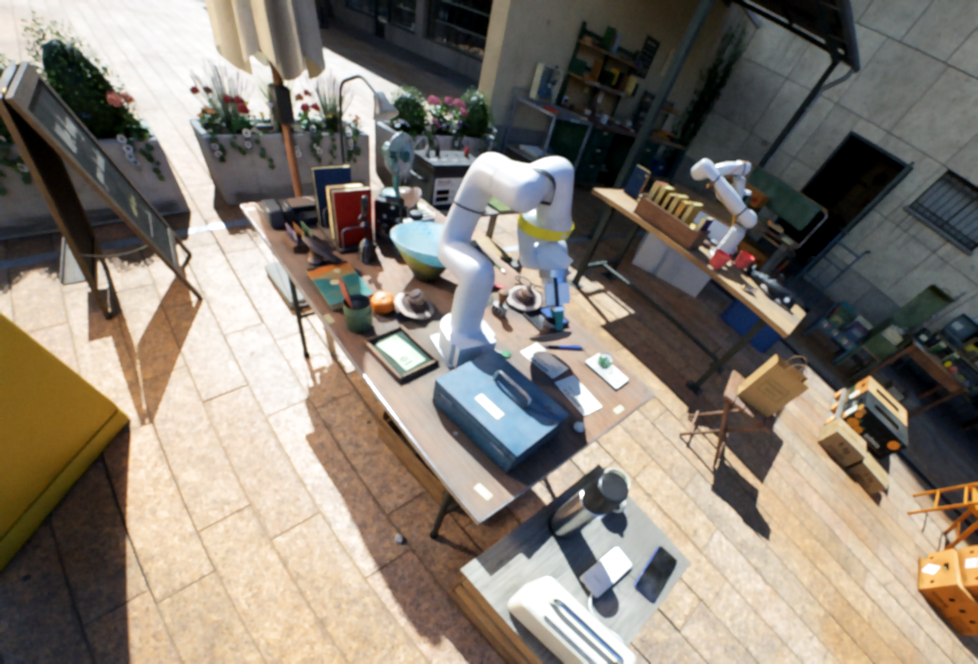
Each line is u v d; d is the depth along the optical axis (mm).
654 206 1864
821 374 3365
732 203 1664
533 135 3670
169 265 1380
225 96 1670
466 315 780
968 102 3146
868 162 6129
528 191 562
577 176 3867
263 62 1053
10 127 780
